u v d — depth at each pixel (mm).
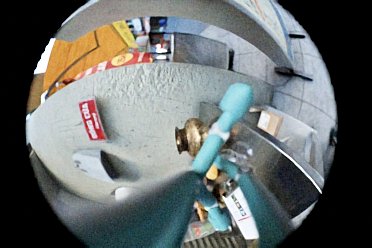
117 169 457
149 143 435
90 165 338
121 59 373
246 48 653
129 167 471
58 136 236
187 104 400
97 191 520
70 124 262
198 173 58
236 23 118
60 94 176
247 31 135
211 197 63
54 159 243
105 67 342
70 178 375
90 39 574
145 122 386
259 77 643
